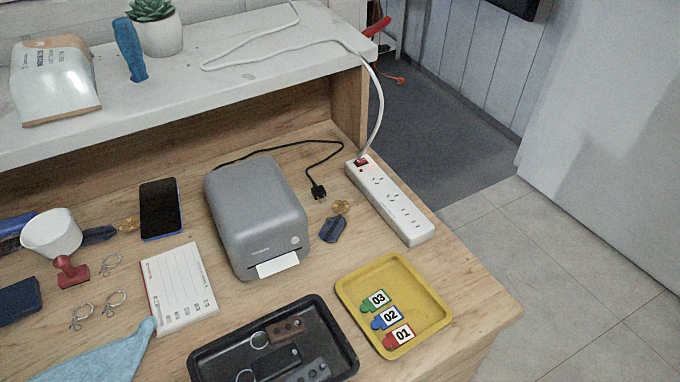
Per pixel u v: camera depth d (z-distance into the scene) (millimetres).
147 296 672
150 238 757
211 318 657
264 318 632
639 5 1275
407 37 2610
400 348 603
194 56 740
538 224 1768
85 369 600
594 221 1704
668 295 1534
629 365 1360
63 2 709
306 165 899
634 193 1514
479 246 1691
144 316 660
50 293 689
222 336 613
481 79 2189
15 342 632
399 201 784
